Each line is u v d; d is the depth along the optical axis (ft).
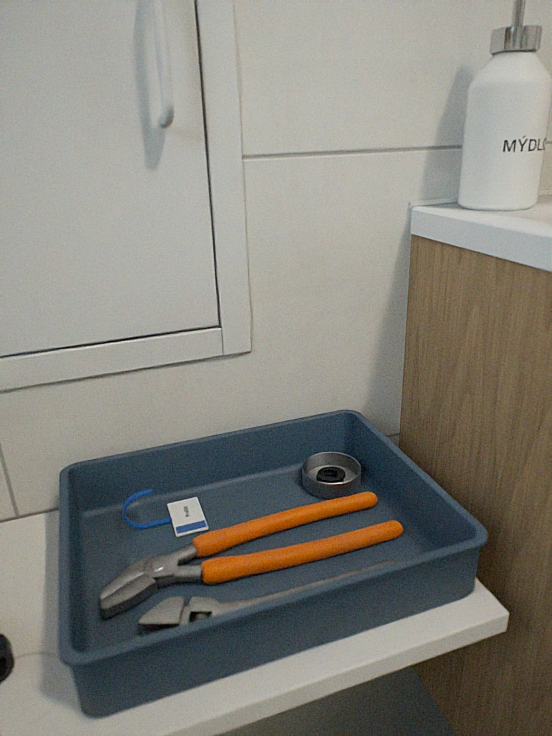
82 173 1.398
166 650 1.076
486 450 1.602
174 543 1.545
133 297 1.550
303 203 1.633
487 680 1.782
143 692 1.095
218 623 1.078
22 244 1.410
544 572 1.455
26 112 1.312
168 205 1.494
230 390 1.774
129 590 1.326
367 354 1.899
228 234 1.579
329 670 1.177
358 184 1.669
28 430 1.603
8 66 1.269
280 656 1.188
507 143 1.495
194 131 1.449
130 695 1.086
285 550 1.429
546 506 1.410
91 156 1.391
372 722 2.669
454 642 1.270
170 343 1.638
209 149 1.482
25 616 1.338
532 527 1.471
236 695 1.132
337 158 1.619
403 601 1.258
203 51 1.393
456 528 1.380
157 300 1.576
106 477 1.654
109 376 1.626
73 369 1.570
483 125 1.513
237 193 1.546
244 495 1.738
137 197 1.461
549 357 1.322
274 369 1.800
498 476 1.569
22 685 1.169
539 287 1.317
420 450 1.947
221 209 1.548
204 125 1.481
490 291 1.479
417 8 1.542
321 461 1.845
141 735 1.063
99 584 1.413
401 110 1.631
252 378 1.785
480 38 1.633
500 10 1.623
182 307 1.607
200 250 1.566
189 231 1.537
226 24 1.388
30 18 1.251
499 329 1.470
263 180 1.571
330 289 1.764
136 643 1.040
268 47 1.451
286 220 1.635
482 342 1.543
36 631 1.296
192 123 1.441
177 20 1.347
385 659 1.208
